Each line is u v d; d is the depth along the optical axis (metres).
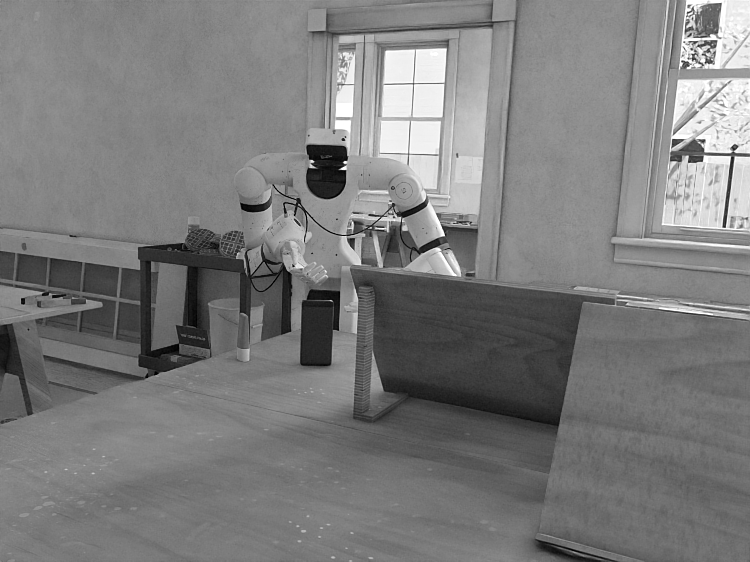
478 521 0.900
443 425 1.245
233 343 3.780
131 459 1.038
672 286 3.101
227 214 4.155
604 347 0.916
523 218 3.364
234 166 4.091
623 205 3.133
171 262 3.761
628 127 3.086
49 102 4.713
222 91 4.066
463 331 1.209
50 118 4.727
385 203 7.779
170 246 4.088
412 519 0.897
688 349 0.877
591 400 0.893
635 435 0.856
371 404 1.340
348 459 1.076
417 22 3.475
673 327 0.895
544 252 3.338
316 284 1.724
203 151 4.180
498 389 1.268
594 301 1.050
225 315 3.750
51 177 4.790
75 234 4.751
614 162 3.149
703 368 0.861
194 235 4.031
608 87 3.123
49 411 1.220
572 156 3.228
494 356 1.216
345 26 3.654
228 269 3.594
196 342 4.088
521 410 1.278
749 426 0.815
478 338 1.204
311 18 3.720
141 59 4.310
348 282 2.092
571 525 0.838
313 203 2.058
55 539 0.809
